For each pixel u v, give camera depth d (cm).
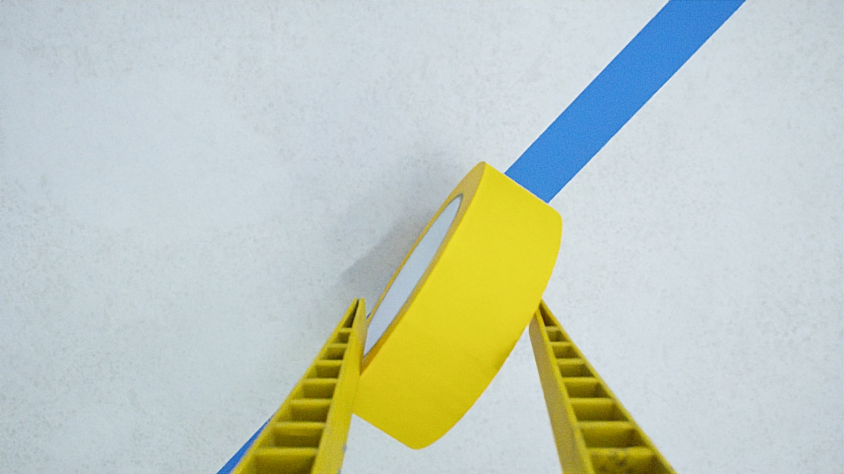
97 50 27.8
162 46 27.8
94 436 30.5
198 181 28.7
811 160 28.7
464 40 27.8
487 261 18.7
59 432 30.5
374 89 28.1
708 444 30.8
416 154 28.6
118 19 27.6
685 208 29.0
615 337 29.9
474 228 19.0
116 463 30.8
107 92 28.1
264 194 28.8
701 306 29.7
